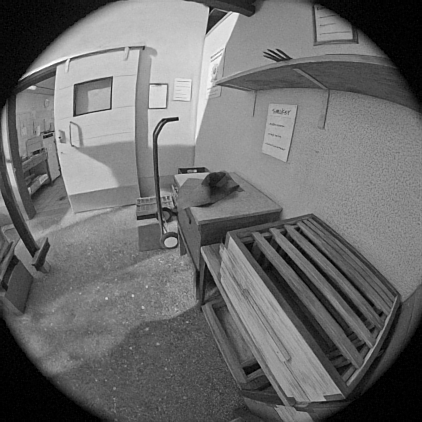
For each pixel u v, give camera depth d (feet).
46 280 2.852
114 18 2.090
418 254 0.631
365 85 0.721
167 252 4.836
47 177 7.626
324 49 1.039
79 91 3.557
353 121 1.201
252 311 1.145
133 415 0.970
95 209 6.304
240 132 3.496
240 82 2.211
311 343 0.641
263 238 1.515
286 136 2.273
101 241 4.769
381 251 1.105
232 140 3.891
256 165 3.186
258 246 1.489
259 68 1.455
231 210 2.417
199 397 1.614
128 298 3.307
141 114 5.255
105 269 3.874
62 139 4.098
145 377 1.807
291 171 2.359
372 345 0.480
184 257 4.748
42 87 4.536
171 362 2.211
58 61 2.103
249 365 1.806
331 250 1.403
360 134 1.174
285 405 0.625
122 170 5.974
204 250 2.314
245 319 1.365
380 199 1.106
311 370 0.555
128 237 5.158
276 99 2.247
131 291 3.494
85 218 5.683
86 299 2.927
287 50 1.582
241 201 2.696
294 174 2.312
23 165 4.476
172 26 3.323
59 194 7.229
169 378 1.898
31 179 6.890
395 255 0.922
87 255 4.128
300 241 1.530
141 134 5.705
